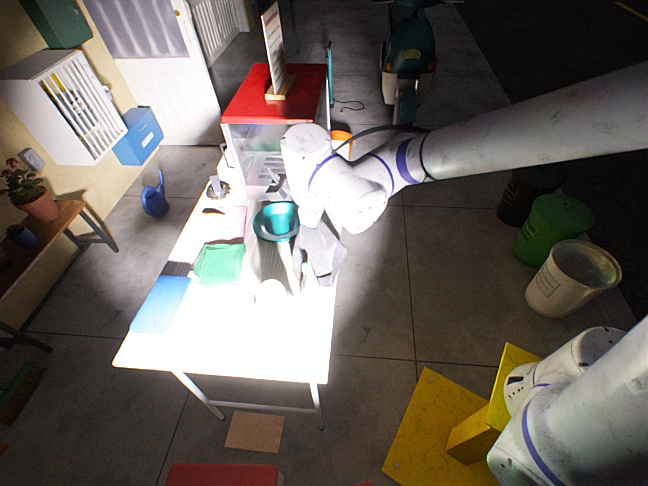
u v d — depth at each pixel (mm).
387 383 1562
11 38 1710
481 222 2242
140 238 2250
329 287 992
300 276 946
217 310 952
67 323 1833
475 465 1326
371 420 1459
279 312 680
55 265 2022
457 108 3303
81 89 1859
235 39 4929
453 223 2245
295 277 948
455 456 1327
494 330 1721
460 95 3487
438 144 495
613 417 331
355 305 1847
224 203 1263
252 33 5089
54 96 1705
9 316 1766
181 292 932
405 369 1602
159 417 1496
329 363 1634
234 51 4592
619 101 307
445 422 1432
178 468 1141
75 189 2137
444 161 494
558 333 1698
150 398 1553
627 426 319
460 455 1279
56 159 1967
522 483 504
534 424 461
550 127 360
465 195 2430
